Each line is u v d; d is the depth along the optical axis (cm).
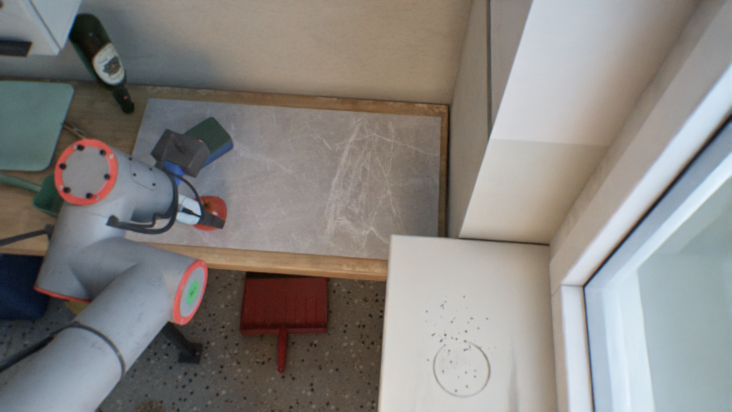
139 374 176.2
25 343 180.2
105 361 61.5
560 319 80.9
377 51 109.0
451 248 90.0
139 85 122.2
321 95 121.2
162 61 116.0
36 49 76.8
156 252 74.4
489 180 76.5
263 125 117.4
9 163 113.5
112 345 62.6
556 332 82.4
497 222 86.2
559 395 79.1
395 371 82.0
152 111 118.9
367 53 109.7
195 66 116.5
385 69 113.0
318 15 102.6
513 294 86.8
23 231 107.8
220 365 177.3
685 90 50.6
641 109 60.1
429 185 111.5
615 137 66.6
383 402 80.2
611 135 66.5
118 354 62.9
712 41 46.9
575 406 75.1
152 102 119.8
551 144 68.8
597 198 70.0
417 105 120.1
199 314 184.2
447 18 100.9
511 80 60.0
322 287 187.6
